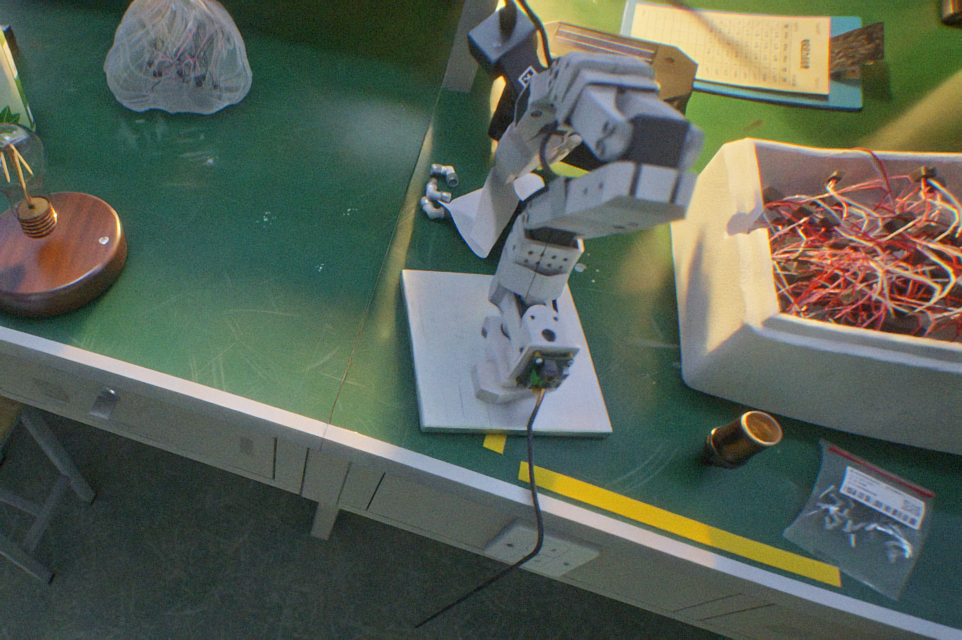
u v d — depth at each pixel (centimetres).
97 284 52.4
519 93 41.3
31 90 70.4
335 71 71.4
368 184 60.9
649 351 51.5
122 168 62.4
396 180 61.3
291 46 74.4
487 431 46.9
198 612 115.5
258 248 56.5
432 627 113.8
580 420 46.7
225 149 63.6
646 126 26.8
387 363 50.6
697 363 47.8
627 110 31.6
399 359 50.7
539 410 47.1
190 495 126.1
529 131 41.7
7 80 57.9
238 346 51.3
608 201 27.9
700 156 64.9
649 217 28.8
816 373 43.0
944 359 40.1
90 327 52.4
